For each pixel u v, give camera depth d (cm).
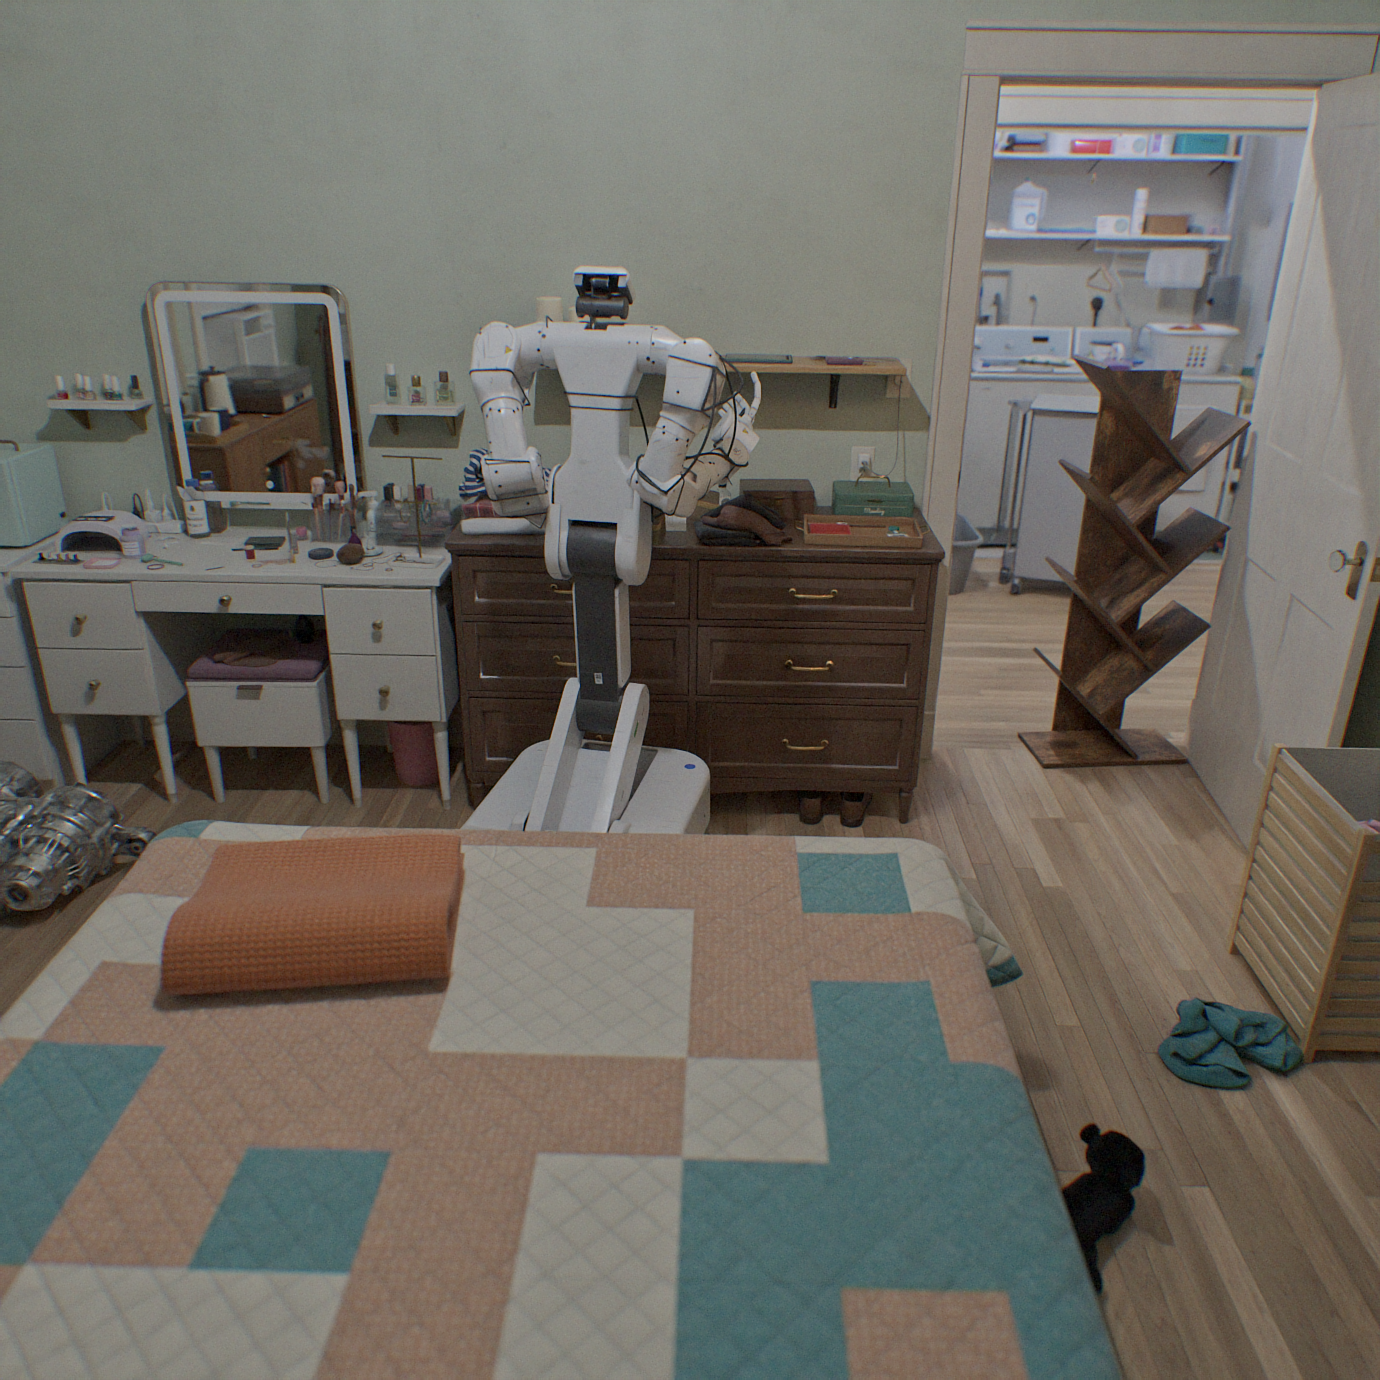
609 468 260.9
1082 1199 207.8
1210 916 308.0
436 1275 134.7
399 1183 147.0
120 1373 123.1
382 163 324.6
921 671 330.0
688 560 318.7
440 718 339.4
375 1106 159.2
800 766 342.7
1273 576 328.3
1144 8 306.1
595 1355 125.7
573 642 329.0
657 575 320.8
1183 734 412.0
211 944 177.4
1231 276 625.3
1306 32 305.0
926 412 348.7
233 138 322.9
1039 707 432.0
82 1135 153.7
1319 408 304.2
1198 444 357.2
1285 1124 239.1
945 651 483.6
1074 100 514.8
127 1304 130.6
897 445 346.7
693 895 207.9
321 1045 170.4
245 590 324.8
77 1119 156.3
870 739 338.6
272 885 194.9
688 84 315.3
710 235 330.3
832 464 355.5
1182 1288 202.9
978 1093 162.1
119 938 192.9
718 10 308.2
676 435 252.5
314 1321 129.0
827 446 353.4
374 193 327.7
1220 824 353.3
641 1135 155.0
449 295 338.2
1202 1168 228.0
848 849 221.5
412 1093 161.6
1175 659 478.7
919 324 338.8
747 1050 170.6
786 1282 134.4
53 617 329.2
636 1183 147.5
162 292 333.2
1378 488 271.2
